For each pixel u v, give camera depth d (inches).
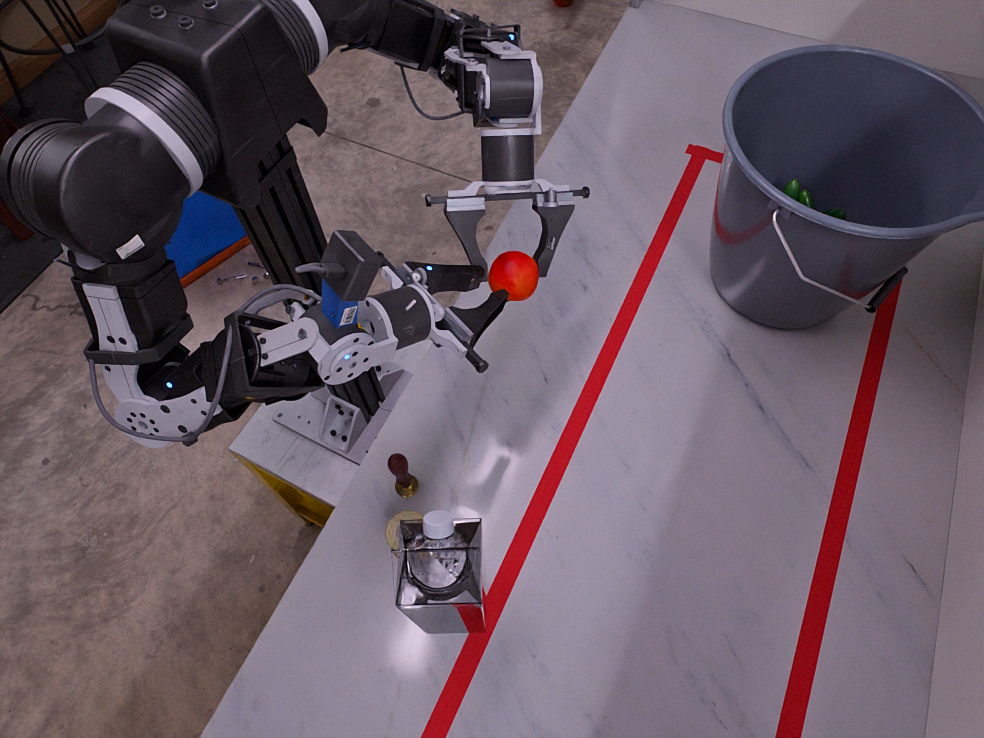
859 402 35.06
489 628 29.74
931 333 37.12
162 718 54.87
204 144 22.22
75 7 96.28
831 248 29.00
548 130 88.60
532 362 36.48
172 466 65.70
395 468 29.73
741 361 36.37
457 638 29.56
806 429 34.34
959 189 30.90
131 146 20.33
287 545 61.73
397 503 32.63
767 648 29.23
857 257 29.18
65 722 54.83
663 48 49.63
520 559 31.22
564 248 40.39
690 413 34.86
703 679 28.65
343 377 22.66
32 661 57.13
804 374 35.93
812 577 30.70
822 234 28.47
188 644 57.63
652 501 32.54
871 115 34.40
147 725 54.64
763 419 34.65
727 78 47.89
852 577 30.68
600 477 33.18
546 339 37.20
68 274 77.55
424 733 27.76
